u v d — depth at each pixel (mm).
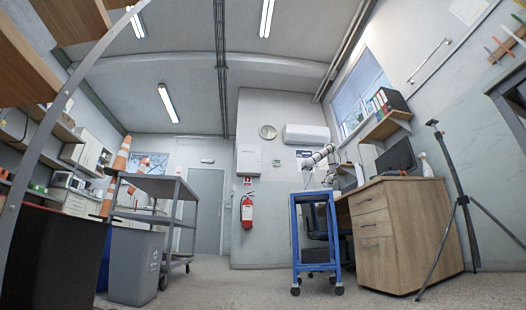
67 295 310
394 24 1441
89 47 2323
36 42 240
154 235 897
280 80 3292
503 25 478
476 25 655
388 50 1603
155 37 2389
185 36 2433
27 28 209
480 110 754
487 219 680
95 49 403
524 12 355
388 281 789
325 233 1506
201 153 4808
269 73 3147
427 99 1199
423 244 814
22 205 297
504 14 465
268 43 2584
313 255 1155
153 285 848
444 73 1001
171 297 913
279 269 2105
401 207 911
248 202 2346
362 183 1257
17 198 220
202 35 2440
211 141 4991
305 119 3249
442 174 1067
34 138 260
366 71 2077
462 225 849
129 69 2659
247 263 2158
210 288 1205
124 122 4440
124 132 4720
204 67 2764
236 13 2141
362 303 759
